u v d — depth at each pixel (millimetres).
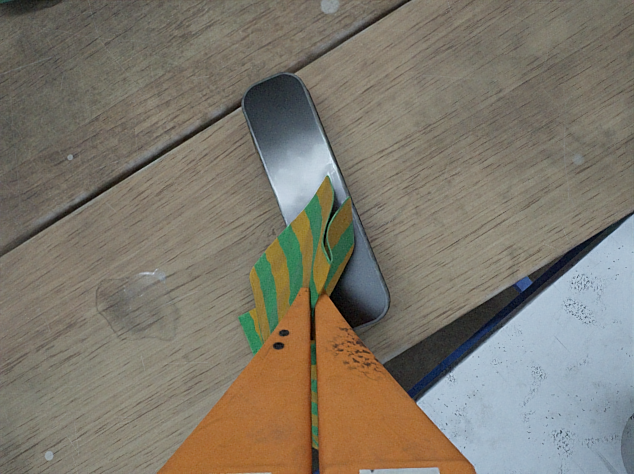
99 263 306
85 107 318
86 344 301
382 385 120
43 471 295
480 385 373
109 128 315
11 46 327
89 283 305
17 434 299
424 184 293
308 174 272
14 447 298
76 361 300
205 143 308
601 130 287
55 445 296
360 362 130
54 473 294
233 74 311
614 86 289
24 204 314
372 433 105
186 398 292
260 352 135
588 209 282
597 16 294
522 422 367
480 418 370
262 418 110
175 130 311
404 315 285
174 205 305
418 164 294
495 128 292
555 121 290
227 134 307
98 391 297
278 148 276
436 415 373
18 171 317
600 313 371
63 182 314
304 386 121
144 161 314
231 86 310
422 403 375
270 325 238
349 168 298
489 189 289
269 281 262
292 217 271
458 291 284
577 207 283
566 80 292
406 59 302
